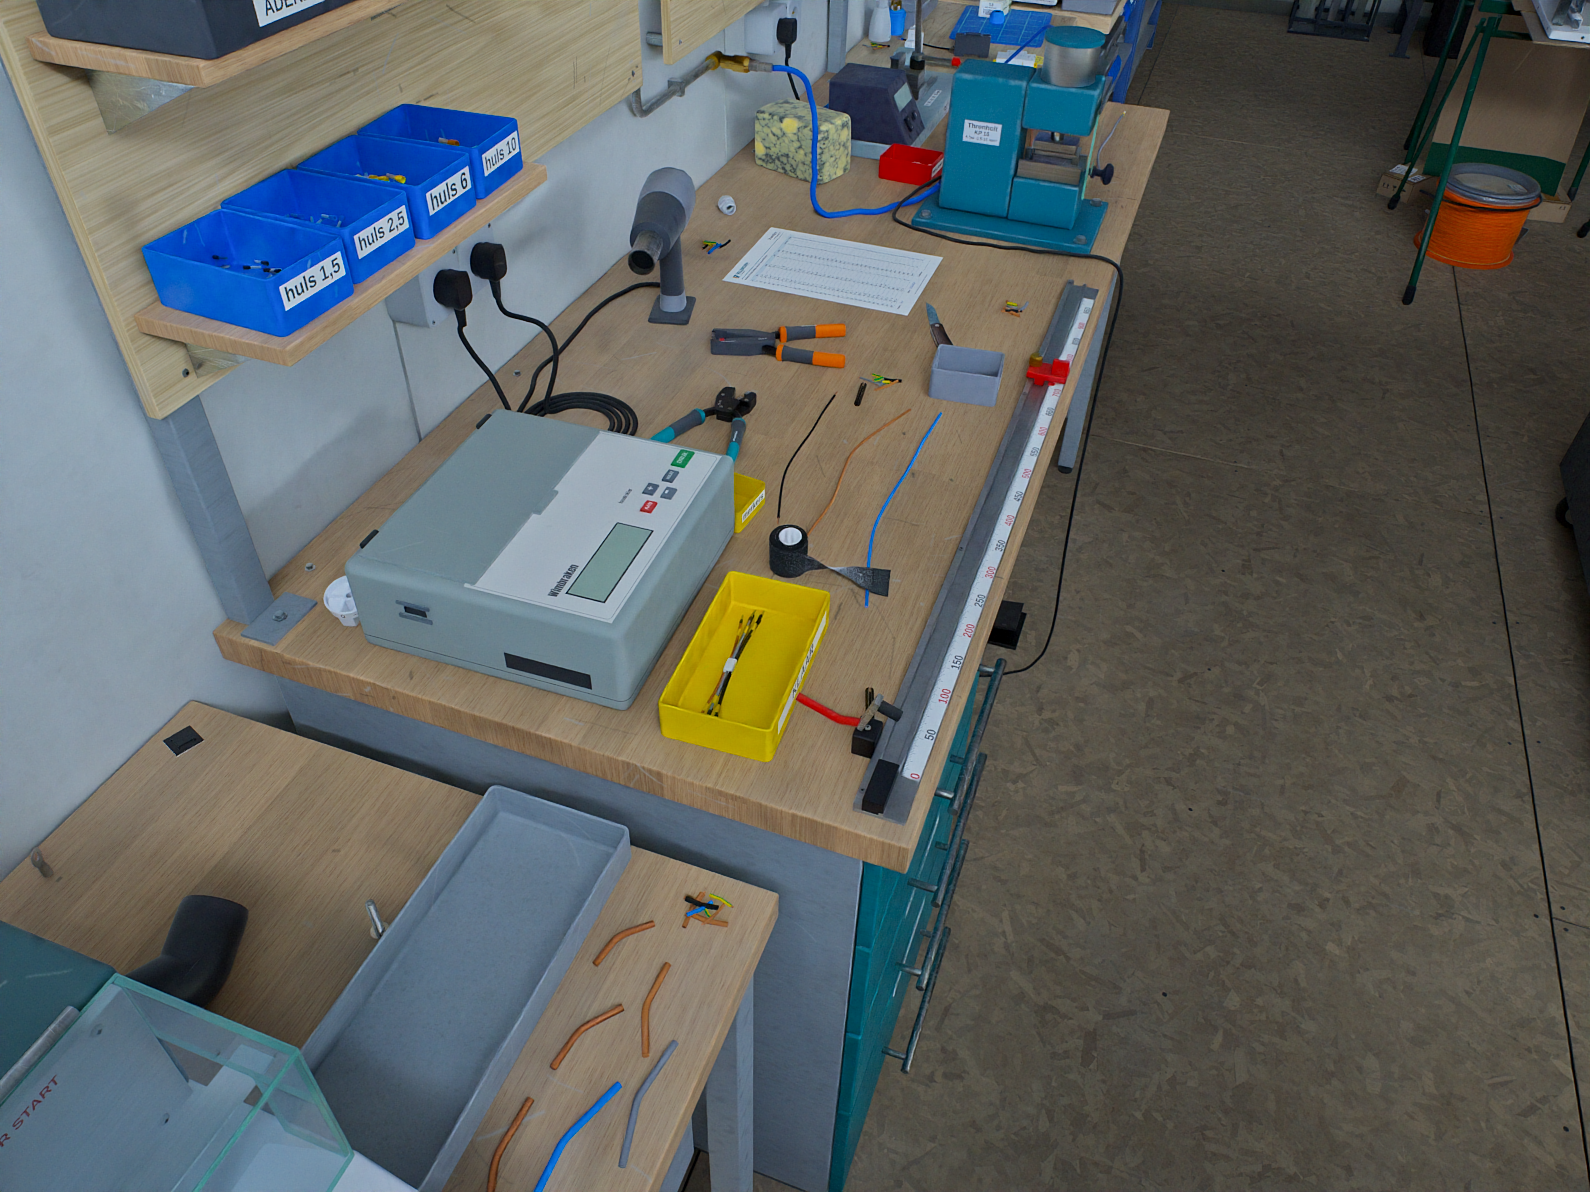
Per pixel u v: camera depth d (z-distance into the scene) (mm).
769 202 2006
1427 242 3646
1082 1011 1848
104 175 877
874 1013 1352
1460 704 2374
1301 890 2027
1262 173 4518
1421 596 2628
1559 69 4125
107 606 1048
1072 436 2889
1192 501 2886
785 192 2040
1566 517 2803
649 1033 911
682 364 1589
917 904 1564
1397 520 2842
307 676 1162
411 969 946
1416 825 2139
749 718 1093
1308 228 4135
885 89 2075
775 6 2072
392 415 1378
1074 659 2454
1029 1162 1670
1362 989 1886
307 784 1092
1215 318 3612
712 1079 1179
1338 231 4120
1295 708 2357
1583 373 3396
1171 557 2718
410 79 1179
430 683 1125
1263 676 2425
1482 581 2672
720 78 2034
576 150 1630
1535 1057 1803
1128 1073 1772
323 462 1281
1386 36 5944
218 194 984
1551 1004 1872
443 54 1219
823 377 1569
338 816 1064
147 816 1061
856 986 1202
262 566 1229
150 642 1107
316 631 1177
